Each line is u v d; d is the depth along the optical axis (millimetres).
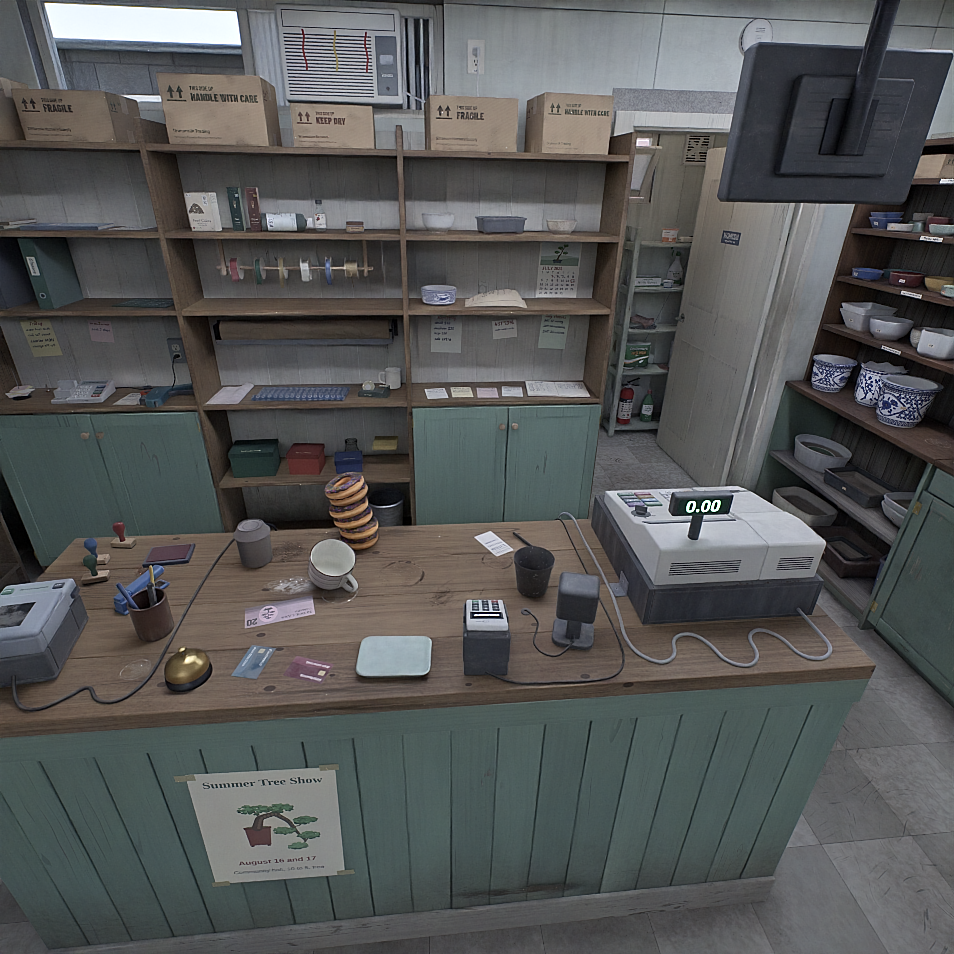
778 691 1193
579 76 2375
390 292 2668
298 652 1190
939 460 2194
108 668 1143
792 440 3240
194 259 2499
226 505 2813
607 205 2509
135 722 1055
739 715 1234
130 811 1185
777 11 2338
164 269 2529
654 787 1325
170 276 2276
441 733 1167
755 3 2319
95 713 1046
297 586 1384
